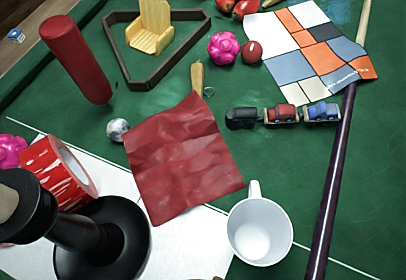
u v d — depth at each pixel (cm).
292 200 46.3
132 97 60.3
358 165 48.4
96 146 54.8
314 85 57.7
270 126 52.2
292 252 42.4
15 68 62.0
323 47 62.8
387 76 57.4
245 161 50.6
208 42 66.9
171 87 60.8
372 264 40.7
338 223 43.9
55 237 31.2
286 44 64.2
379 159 48.6
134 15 71.4
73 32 41.2
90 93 50.9
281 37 65.5
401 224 43.1
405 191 45.5
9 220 23.9
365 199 45.4
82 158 53.6
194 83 57.6
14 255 45.5
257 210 40.0
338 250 42.0
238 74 61.0
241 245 42.7
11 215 24.1
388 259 40.9
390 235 42.4
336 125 52.7
